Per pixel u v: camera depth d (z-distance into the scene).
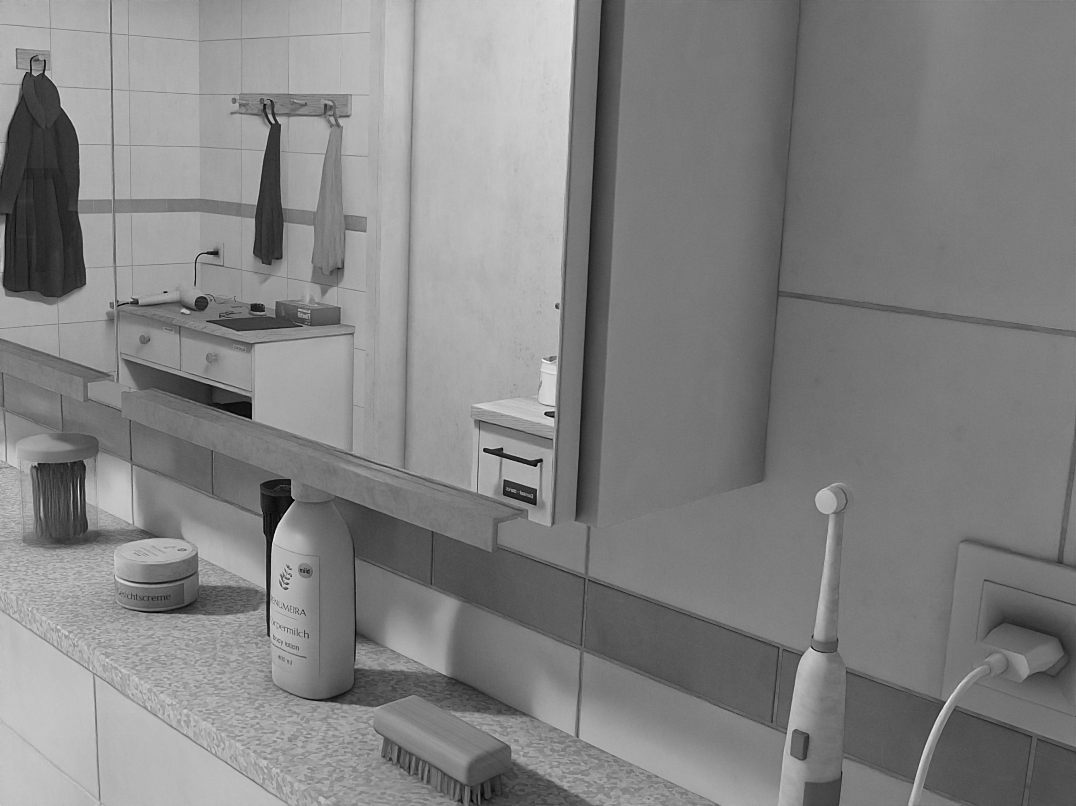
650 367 0.618
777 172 0.668
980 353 0.612
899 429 0.648
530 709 0.870
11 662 1.077
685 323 0.632
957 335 0.620
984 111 0.596
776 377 0.697
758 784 0.739
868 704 0.680
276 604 0.877
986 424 0.614
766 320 0.684
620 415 0.608
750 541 0.723
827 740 0.573
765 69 0.644
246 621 1.010
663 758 0.789
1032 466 0.601
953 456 0.629
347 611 0.875
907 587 0.655
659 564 0.773
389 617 0.970
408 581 0.948
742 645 0.735
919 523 0.646
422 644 0.945
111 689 0.945
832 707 0.571
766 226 0.669
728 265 0.650
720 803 0.761
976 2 0.592
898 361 0.644
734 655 0.740
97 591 1.059
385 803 0.744
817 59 0.655
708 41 0.607
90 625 0.986
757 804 0.741
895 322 0.642
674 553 0.763
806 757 0.576
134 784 0.938
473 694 0.896
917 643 0.655
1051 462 0.594
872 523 0.666
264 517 0.962
